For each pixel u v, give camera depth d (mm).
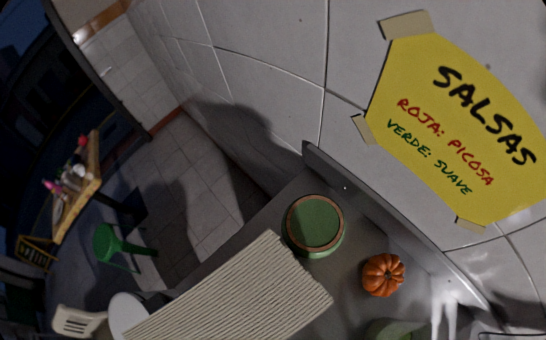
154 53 1003
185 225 1336
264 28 203
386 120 172
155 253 1221
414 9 71
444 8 52
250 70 314
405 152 177
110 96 1204
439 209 177
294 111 309
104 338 530
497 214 94
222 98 562
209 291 133
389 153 202
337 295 273
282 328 114
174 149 1745
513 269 73
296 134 364
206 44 361
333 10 123
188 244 1259
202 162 1606
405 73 118
